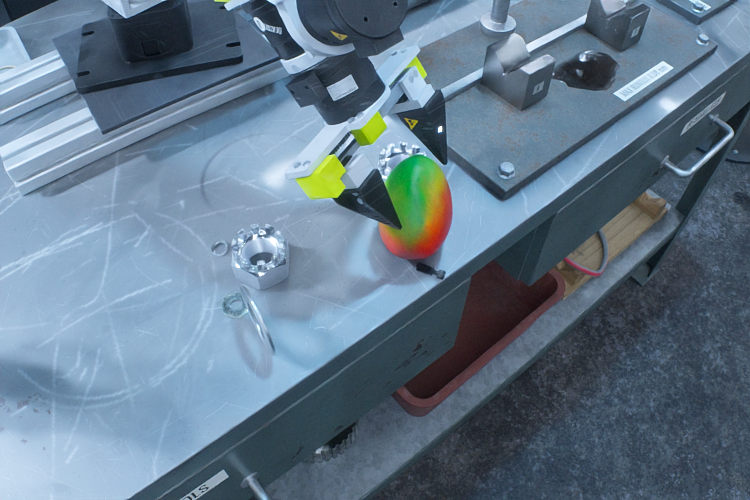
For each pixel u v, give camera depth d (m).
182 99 0.610
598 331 1.517
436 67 0.686
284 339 0.497
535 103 0.651
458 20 0.768
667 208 1.455
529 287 1.251
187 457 0.438
